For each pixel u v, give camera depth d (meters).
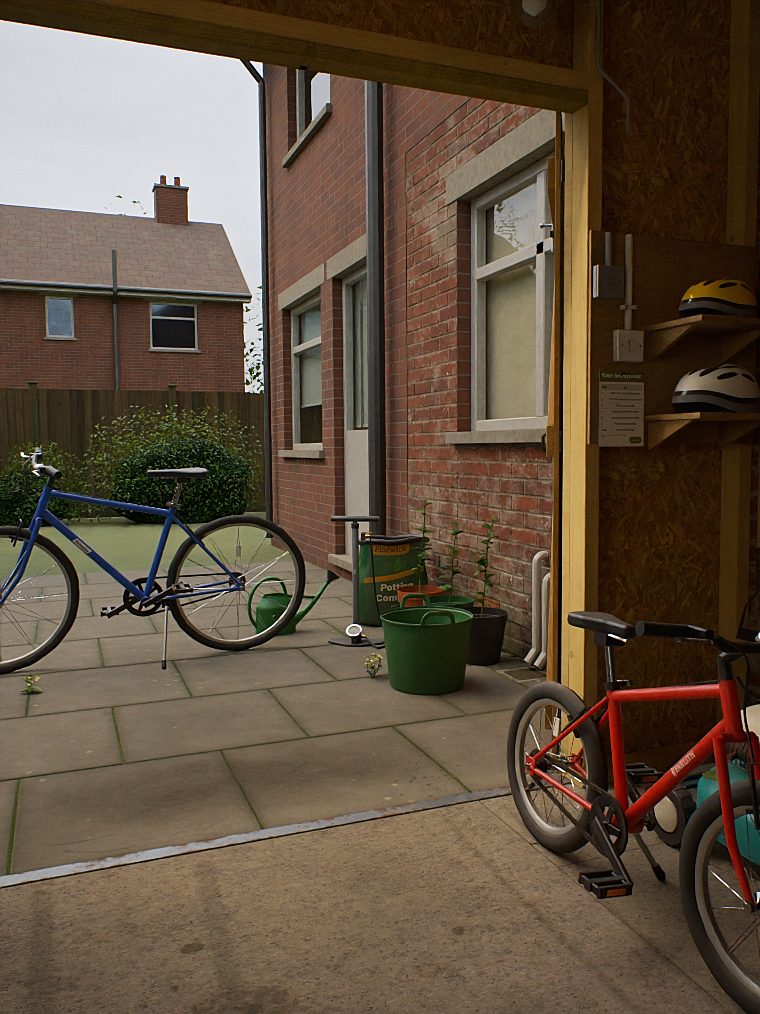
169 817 2.200
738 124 2.459
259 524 3.917
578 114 2.273
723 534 2.569
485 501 4.100
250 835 2.086
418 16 2.116
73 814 2.223
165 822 2.171
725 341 2.406
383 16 2.082
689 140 2.449
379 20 2.079
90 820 2.186
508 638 3.927
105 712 3.080
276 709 3.099
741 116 2.448
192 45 1.887
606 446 2.286
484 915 1.728
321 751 2.669
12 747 2.726
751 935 1.651
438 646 3.223
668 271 2.344
